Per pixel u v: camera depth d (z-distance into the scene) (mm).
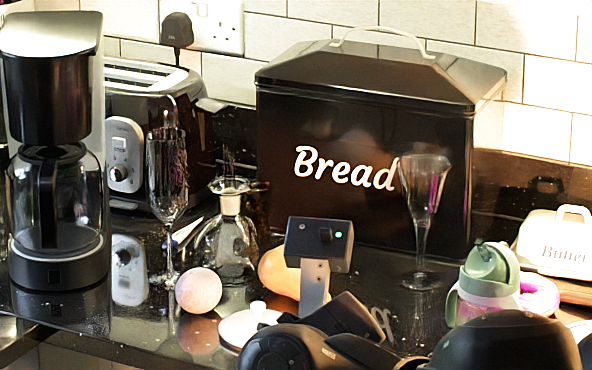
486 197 2399
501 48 2434
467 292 2068
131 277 2333
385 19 2515
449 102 2282
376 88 2329
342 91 2348
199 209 2553
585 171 2415
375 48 2409
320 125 2383
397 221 2379
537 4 2025
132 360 2146
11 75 2208
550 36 2388
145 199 2523
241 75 2677
